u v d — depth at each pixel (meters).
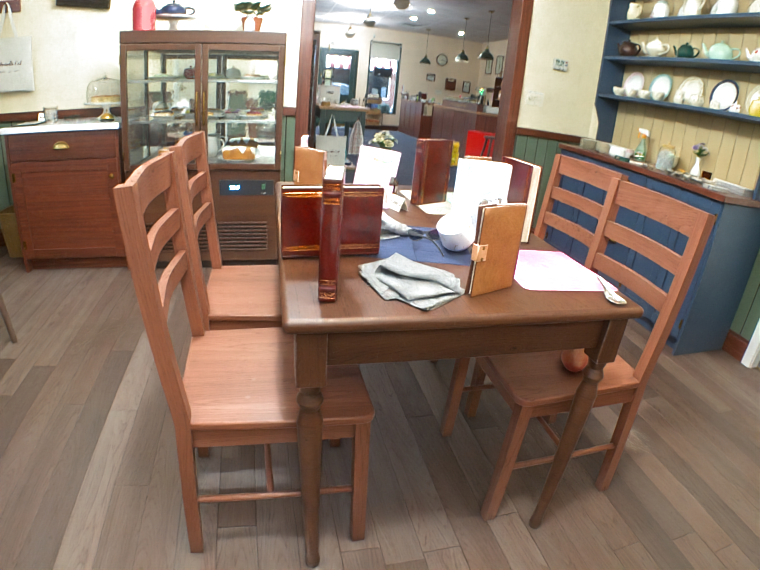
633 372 1.256
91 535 1.057
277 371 1.120
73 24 2.396
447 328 0.832
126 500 1.190
